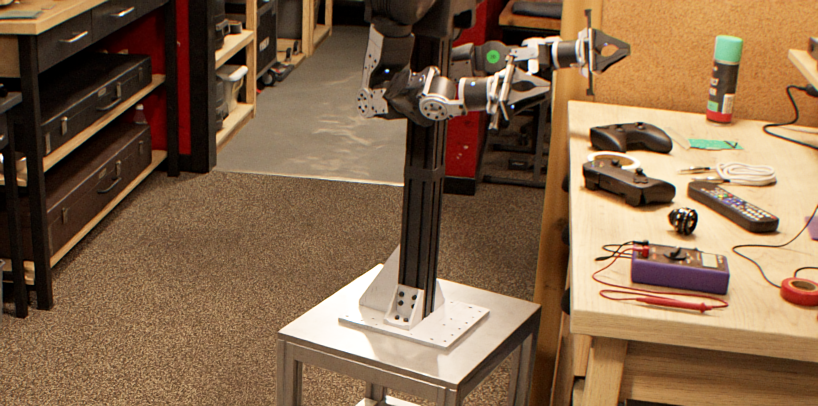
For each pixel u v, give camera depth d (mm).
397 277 2415
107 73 4207
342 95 6025
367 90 2128
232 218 4370
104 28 3787
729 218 1889
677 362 1627
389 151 5136
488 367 2338
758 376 1603
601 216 1894
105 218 4382
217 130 5165
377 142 5259
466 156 4544
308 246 4117
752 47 2450
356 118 5622
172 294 3752
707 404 1644
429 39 2152
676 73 2526
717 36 2363
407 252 2387
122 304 3687
